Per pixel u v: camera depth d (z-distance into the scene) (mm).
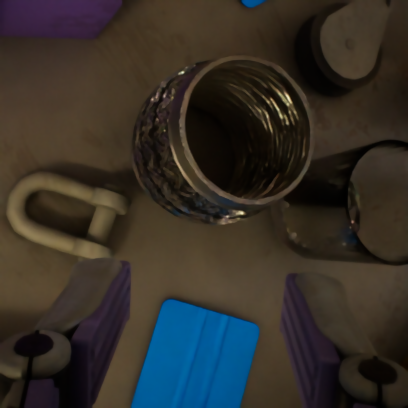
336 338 91
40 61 331
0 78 321
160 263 353
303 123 293
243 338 367
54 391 76
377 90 436
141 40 358
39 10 293
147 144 285
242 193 335
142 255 348
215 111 367
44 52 333
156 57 362
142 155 293
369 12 405
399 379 80
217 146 375
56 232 313
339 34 392
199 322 353
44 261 324
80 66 341
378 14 408
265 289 382
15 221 308
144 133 288
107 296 103
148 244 350
